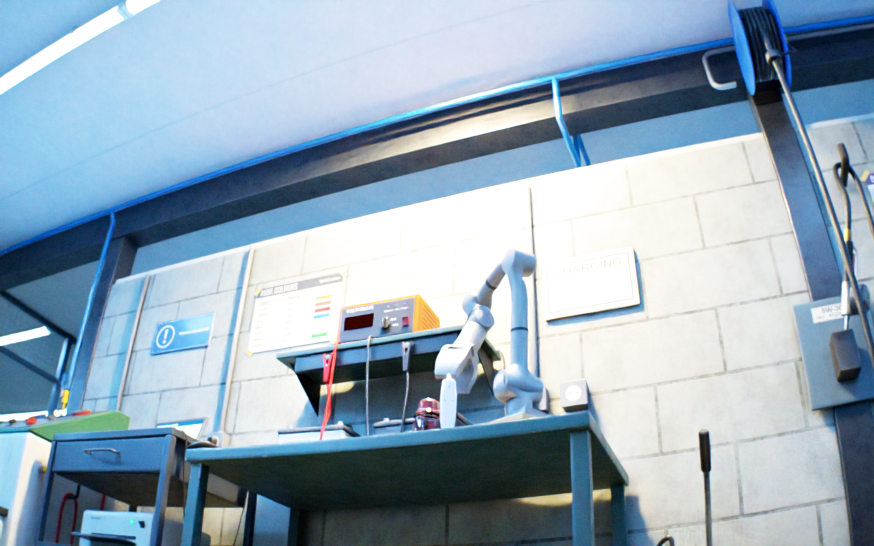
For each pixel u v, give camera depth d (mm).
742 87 2578
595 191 2566
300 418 2577
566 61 2793
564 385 2197
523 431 1580
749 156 2378
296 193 3275
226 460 1872
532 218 2616
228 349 2889
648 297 2279
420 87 2953
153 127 3160
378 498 2146
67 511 2277
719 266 2228
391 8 2588
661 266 2314
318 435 2169
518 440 1618
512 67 2837
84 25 2496
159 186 3552
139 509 2661
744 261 2199
